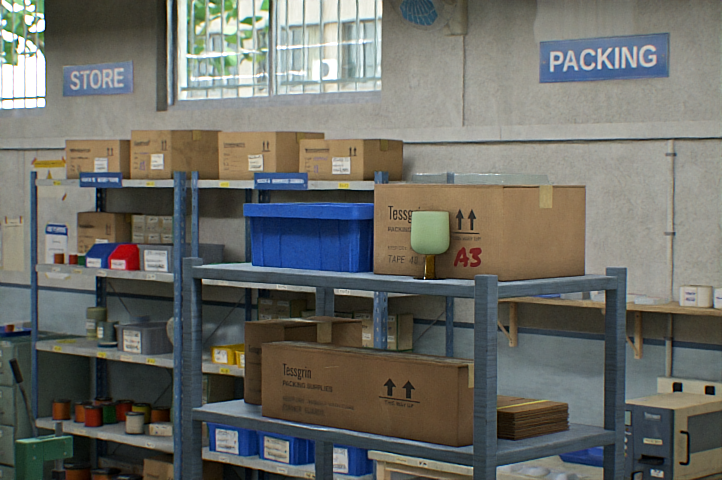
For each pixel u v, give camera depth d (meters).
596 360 6.365
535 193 3.383
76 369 8.621
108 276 7.809
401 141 6.903
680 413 5.579
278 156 7.060
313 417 3.588
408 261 3.480
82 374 8.650
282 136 7.073
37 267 8.227
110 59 8.520
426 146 6.967
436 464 6.006
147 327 7.962
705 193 5.998
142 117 8.342
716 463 5.757
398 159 6.892
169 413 8.015
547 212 3.417
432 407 3.338
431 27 6.929
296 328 3.847
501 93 6.668
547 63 6.489
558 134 6.418
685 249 6.065
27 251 9.103
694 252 6.037
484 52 6.726
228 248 7.895
